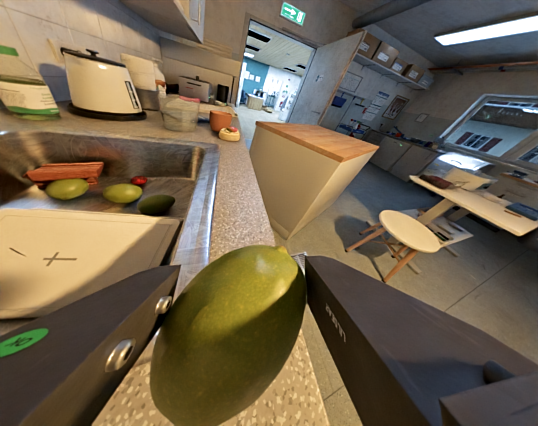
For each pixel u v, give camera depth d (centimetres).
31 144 35.9
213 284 6.5
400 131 374.3
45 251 21.9
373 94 310.6
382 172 322.5
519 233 75.9
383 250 126.2
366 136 384.7
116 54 79.9
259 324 5.5
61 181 35.4
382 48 230.5
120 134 43.3
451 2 159.9
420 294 99.6
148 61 62.7
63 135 37.7
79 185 36.9
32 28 45.3
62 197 35.1
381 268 110.2
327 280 6.6
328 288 6.1
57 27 51.7
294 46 420.4
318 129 132.7
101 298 5.3
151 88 68.4
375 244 130.1
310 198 88.2
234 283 6.3
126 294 5.5
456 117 287.8
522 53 208.0
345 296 5.6
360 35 151.7
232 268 7.0
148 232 25.9
